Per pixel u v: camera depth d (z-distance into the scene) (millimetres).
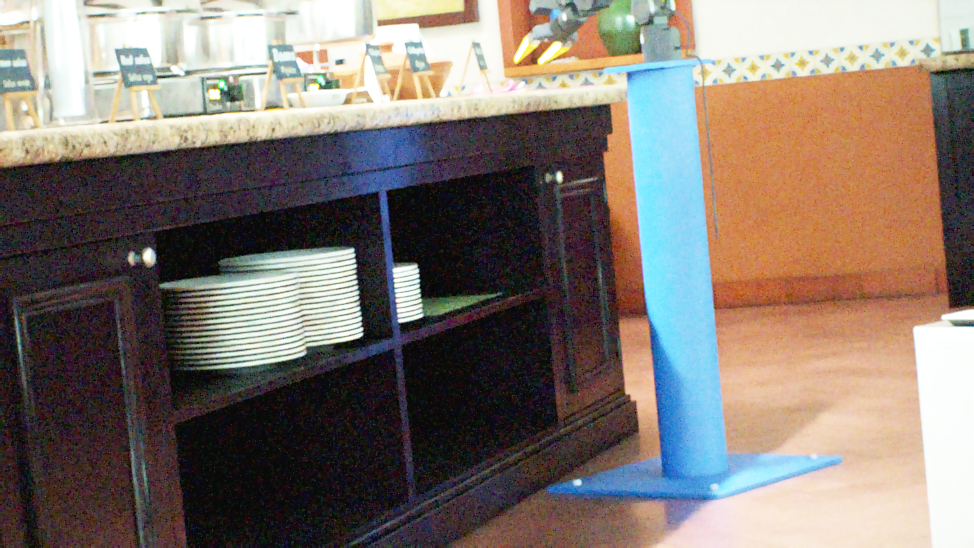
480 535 5201
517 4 10261
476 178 5986
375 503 4993
